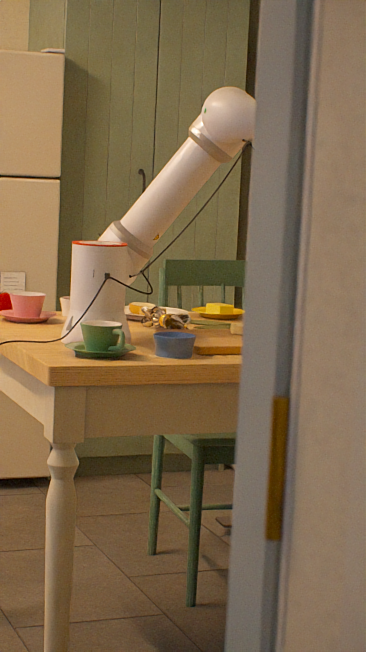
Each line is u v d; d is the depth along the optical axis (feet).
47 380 7.845
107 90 14.537
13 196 13.980
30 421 14.414
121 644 10.050
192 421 8.368
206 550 12.579
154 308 9.899
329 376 2.121
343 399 2.076
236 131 8.511
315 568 2.170
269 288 2.301
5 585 11.284
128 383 8.025
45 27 15.026
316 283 2.163
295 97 2.230
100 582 11.484
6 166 13.905
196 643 10.153
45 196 14.111
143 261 9.162
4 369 9.446
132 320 10.175
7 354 8.803
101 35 14.421
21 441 14.408
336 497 2.099
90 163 14.585
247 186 15.525
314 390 2.171
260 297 2.325
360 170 2.021
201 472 10.829
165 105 14.815
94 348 8.243
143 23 14.580
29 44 15.723
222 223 15.286
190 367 8.165
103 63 14.475
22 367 8.414
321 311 2.146
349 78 2.053
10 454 14.383
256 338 2.339
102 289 8.652
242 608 2.404
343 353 2.075
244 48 15.073
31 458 14.480
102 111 14.550
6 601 10.885
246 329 2.364
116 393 8.146
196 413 8.370
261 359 2.329
